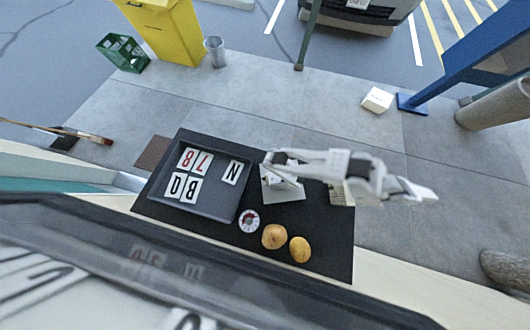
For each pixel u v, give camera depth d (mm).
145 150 1308
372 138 1436
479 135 1487
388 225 1138
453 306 440
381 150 1388
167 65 1737
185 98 1556
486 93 1452
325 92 1648
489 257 1028
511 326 419
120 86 1592
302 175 208
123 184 1193
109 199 472
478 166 1354
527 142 1472
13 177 718
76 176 964
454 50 1147
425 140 1445
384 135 1453
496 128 1528
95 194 470
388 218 1158
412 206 1198
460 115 1506
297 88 1659
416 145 1420
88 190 862
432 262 1053
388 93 1672
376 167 167
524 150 1435
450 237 1119
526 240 1127
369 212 1170
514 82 1190
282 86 1664
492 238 1125
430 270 994
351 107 1577
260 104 1555
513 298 879
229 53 1853
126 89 1579
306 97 1612
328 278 372
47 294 128
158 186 443
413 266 948
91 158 1272
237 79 1684
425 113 1538
